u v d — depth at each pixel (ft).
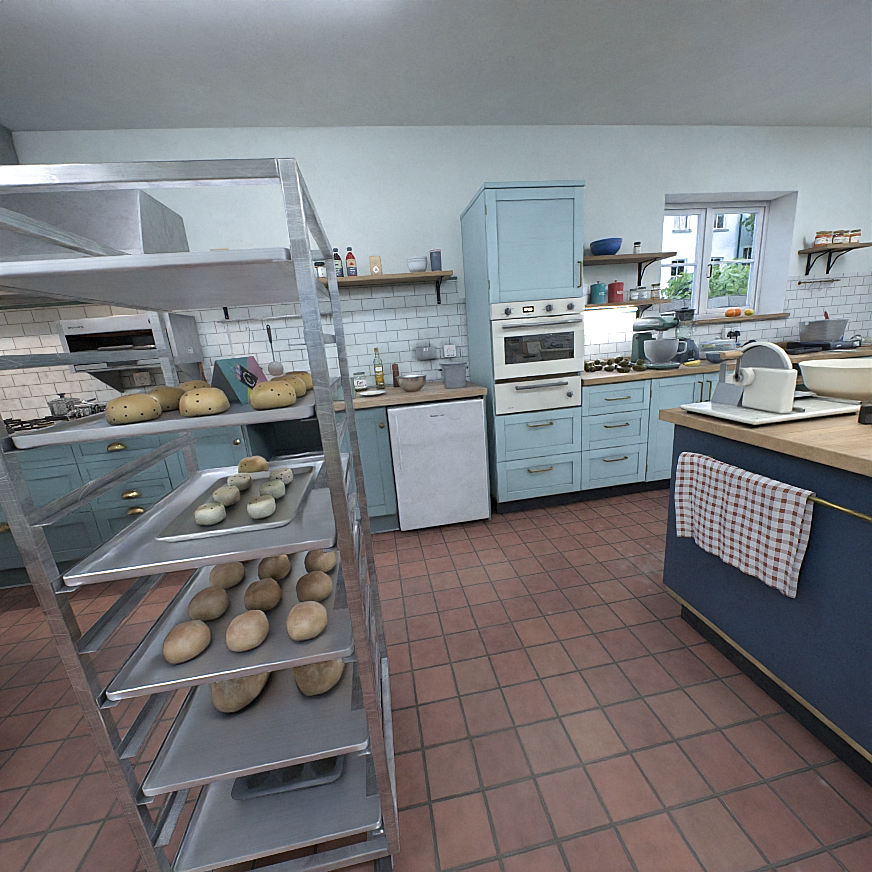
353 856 2.821
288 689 3.163
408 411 7.721
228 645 2.552
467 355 9.779
